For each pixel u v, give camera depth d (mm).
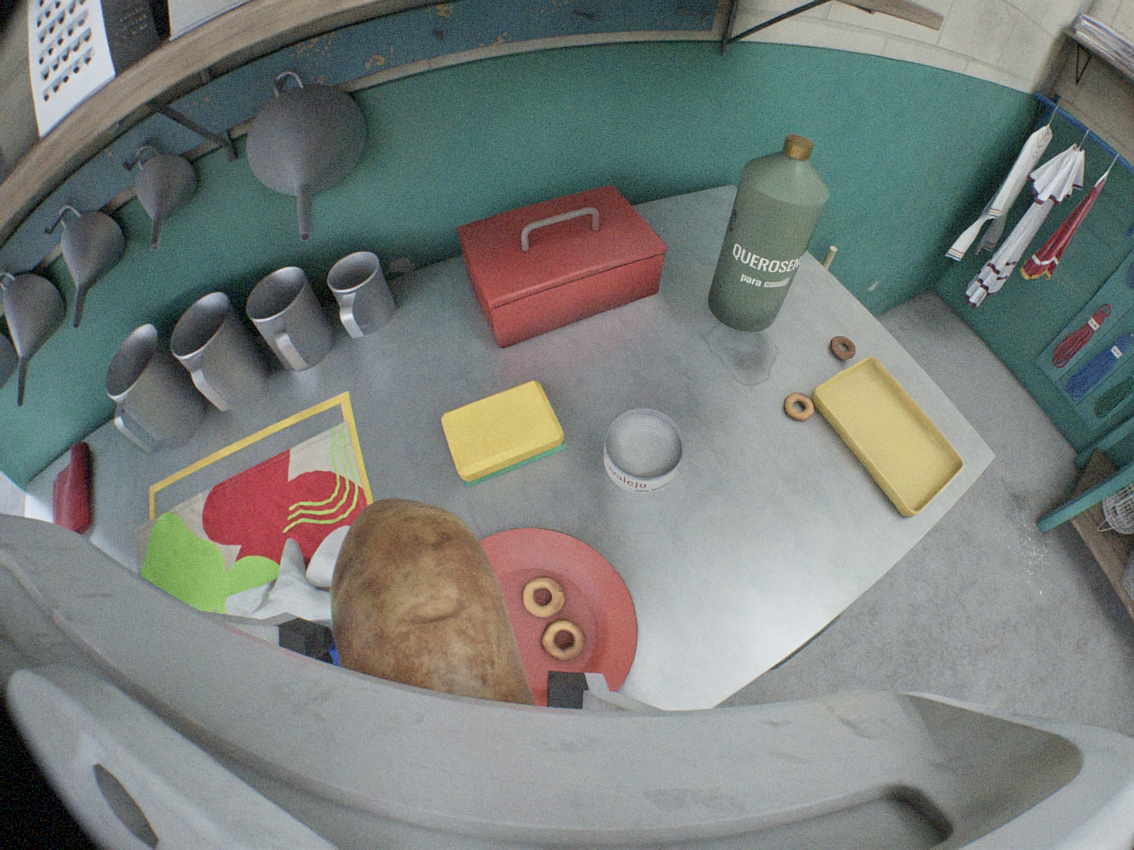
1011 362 1920
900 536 455
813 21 602
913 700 62
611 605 364
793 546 436
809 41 635
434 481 415
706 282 639
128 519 268
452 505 405
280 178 317
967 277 1988
